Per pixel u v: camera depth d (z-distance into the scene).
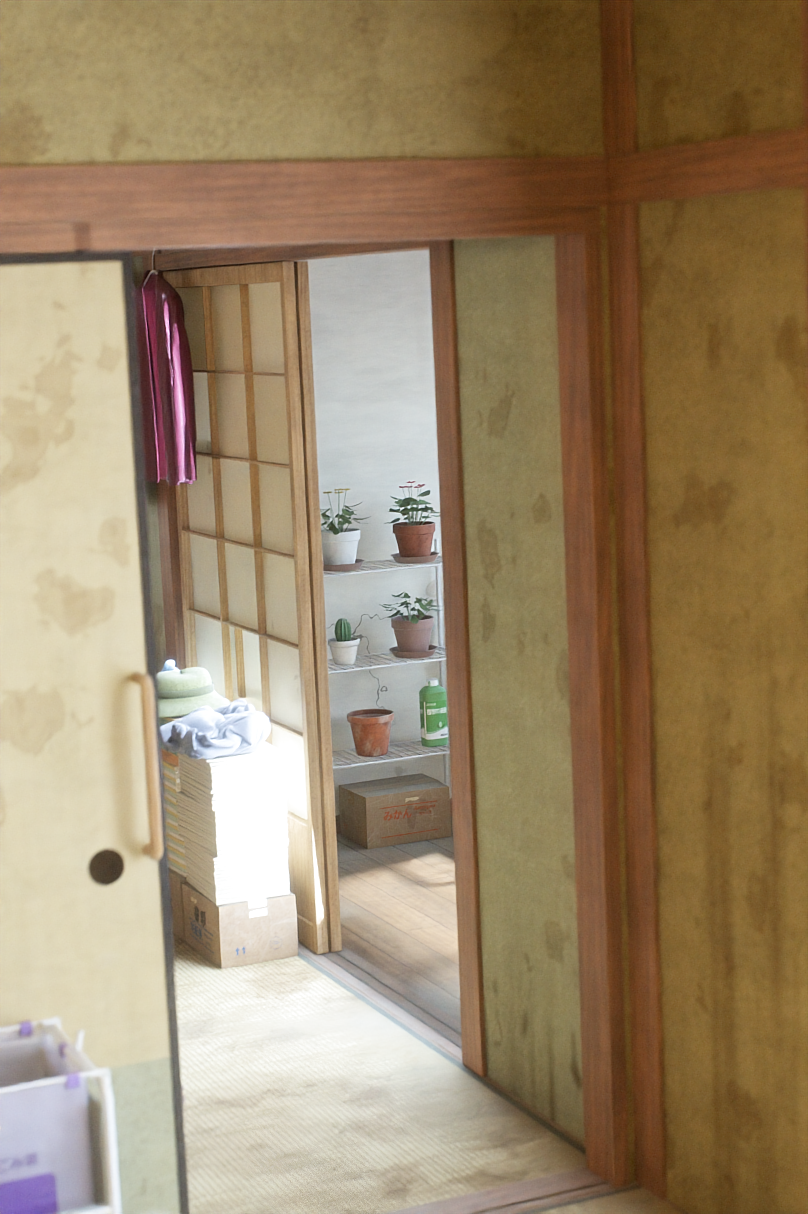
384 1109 4.671
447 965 5.645
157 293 6.090
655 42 3.784
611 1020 4.166
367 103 3.758
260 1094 4.792
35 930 3.688
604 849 4.117
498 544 4.528
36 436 3.594
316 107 3.720
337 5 3.715
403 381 6.995
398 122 3.785
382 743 6.887
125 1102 3.790
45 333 3.581
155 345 6.273
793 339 3.497
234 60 3.651
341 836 7.035
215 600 6.318
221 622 6.220
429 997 5.397
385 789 6.931
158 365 6.116
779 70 3.459
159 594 6.658
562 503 4.257
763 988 3.769
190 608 6.496
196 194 3.635
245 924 5.702
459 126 3.834
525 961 4.606
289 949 5.764
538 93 3.890
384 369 6.963
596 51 3.928
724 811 3.827
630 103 3.857
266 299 5.711
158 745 3.738
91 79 3.555
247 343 5.841
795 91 3.426
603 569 4.048
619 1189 4.205
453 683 4.767
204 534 6.307
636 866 4.108
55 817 3.681
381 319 6.939
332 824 5.741
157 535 6.618
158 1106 3.817
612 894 4.135
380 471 6.997
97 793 3.706
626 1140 4.211
